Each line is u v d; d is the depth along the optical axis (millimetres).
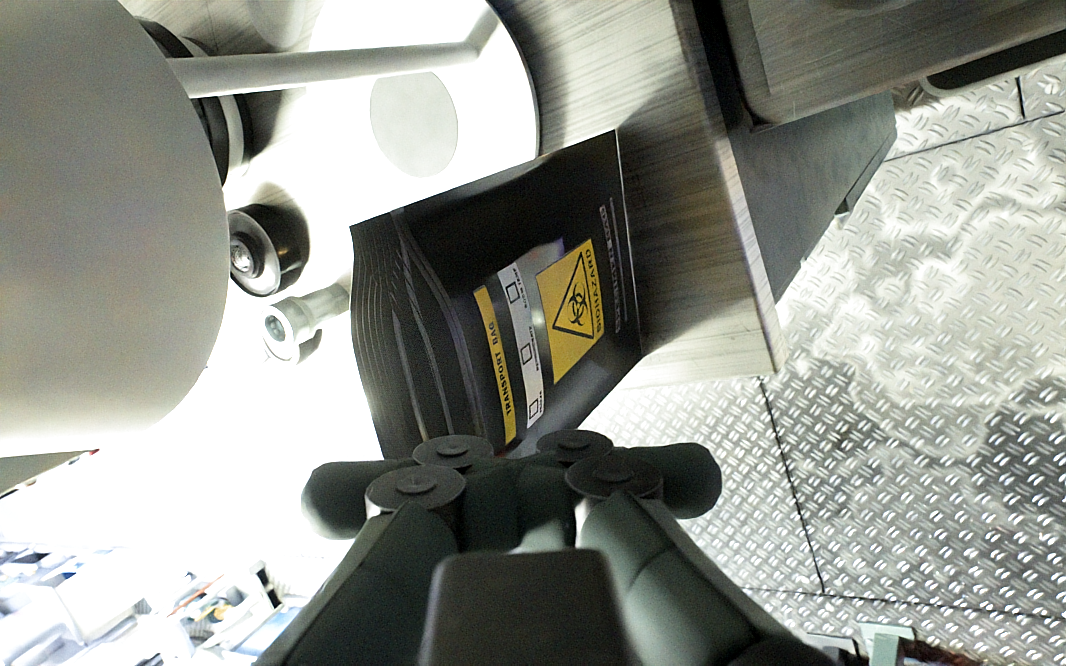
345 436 2225
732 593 92
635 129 399
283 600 2830
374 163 486
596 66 396
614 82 395
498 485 124
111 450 3155
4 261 198
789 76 393
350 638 85
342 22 453
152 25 506
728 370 430
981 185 1099
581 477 123
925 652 1475
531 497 123
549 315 322
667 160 397
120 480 3237
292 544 2676
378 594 93
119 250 221
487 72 415
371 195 499
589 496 116
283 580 2830
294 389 675
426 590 101
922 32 356
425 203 266
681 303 428
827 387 1350
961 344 1202
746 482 1530
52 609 3390
